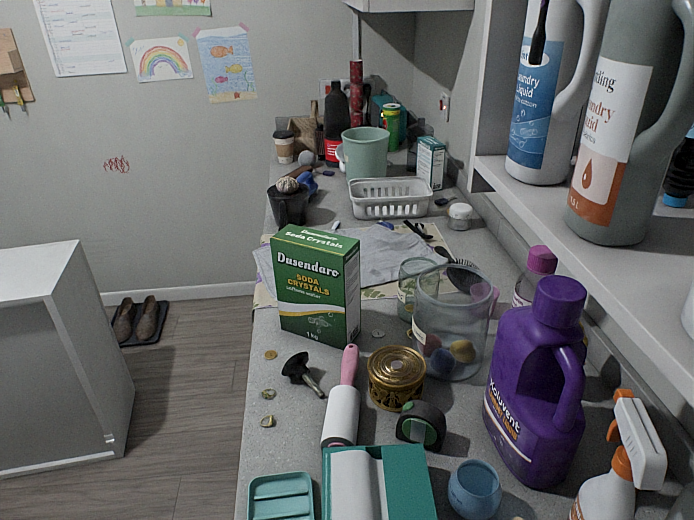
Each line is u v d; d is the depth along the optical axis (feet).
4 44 6.161
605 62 1.347
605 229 1.488
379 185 4.781
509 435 2.151
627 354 2.563
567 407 1.872
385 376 2.499
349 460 2.100
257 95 6.902
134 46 6.388
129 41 6.349
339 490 1.985
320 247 2.698
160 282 8.388
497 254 3.916
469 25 4.538
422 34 6.266
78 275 5.230
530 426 1.987
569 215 1.615
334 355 2.943
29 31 6.152
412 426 2.283
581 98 1.695
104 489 5.398
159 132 7.031
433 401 2.607
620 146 1.356
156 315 8.076
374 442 2.390
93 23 6.172
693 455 2.039
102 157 7.134
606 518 1.668
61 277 4.769
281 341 3.069
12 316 4.549
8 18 6.044
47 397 5.130
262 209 7.856
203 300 8.555
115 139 7.016
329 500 1.956
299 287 2.887
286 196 4.270
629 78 1.272
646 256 1.466
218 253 8.203
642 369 2.446
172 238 7.964
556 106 1.760
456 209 4.210
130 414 6.319
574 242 1.553
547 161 1.890
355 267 2.797
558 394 2.050
